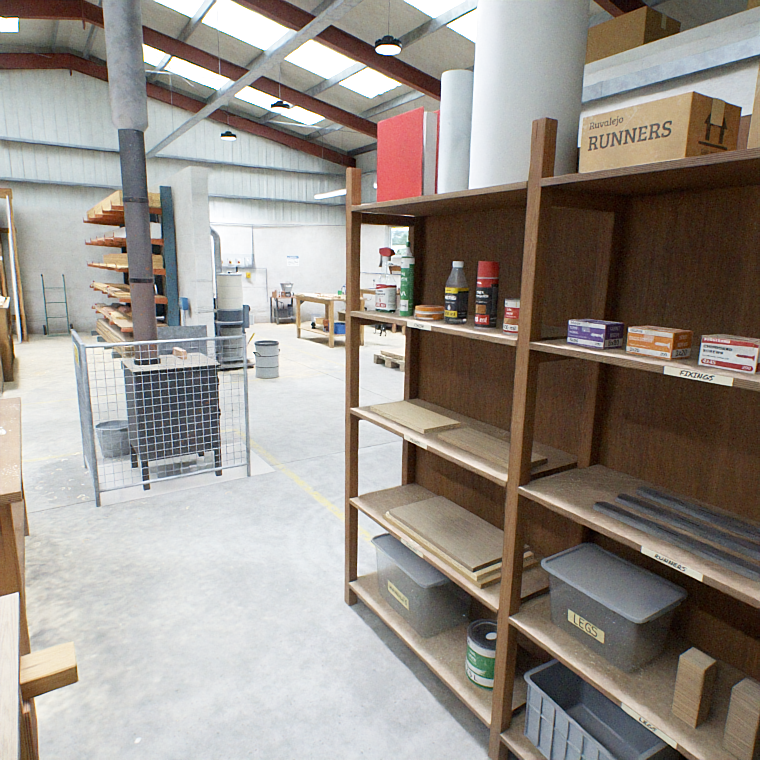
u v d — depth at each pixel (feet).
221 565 9.059
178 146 38.073
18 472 6.376
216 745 5.714
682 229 4.588
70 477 12.539
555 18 4.499
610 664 4.580
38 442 14.837
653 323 4.881
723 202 4.302
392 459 14.027
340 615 7.837
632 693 4.274
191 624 7.590
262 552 9.481
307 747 5.709
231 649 7.119
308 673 6.729
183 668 6.776
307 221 44.226
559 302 5.718
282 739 5.799
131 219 11.310
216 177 39.813
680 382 4.728
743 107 8.313
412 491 7.952
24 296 34.298
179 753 5.614
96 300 36.505
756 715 3.588
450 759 5.600
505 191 4.713
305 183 43.507
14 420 8.368
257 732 5.879
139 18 10.730
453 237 7.011
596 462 5.486
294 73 31.624
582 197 4.659
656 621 4.788
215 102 22.928
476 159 5.026
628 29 11.229
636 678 4.430
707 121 3.708
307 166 43.380
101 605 7.969
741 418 4.346
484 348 6.731
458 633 6.904
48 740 5.738
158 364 11.208
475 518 6.762
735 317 4.311
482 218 6.542
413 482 8.270
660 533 4.022
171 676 6.643
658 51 9.781
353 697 6.372
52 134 34.074
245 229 41.001
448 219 7.058
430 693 6.451
